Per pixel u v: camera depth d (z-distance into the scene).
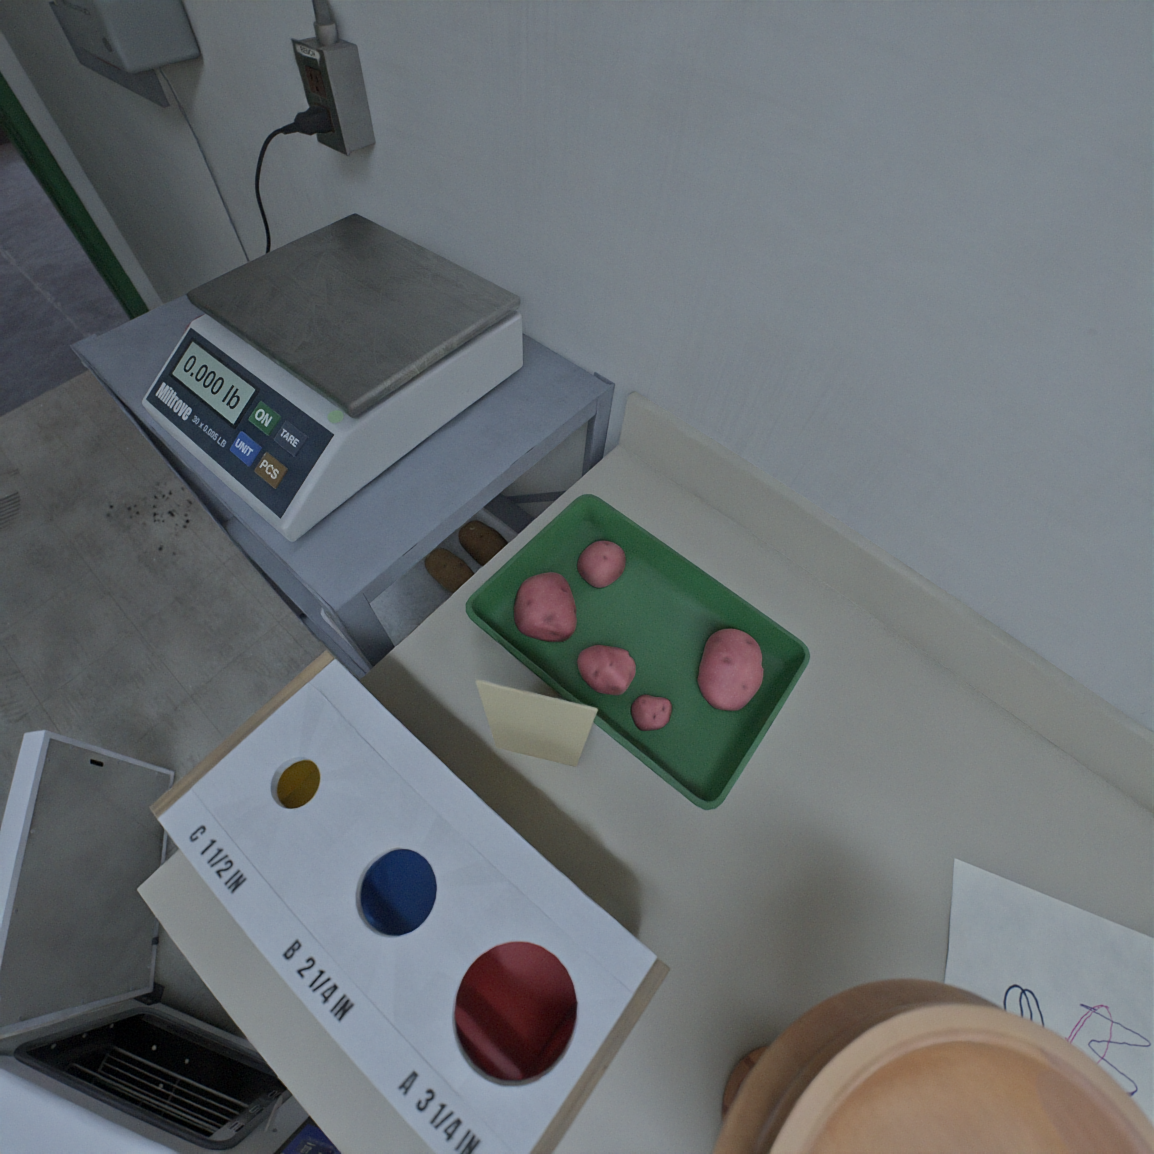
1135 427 0.369
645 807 0.522
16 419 1.800
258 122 0.816
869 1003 0.273
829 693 0.602
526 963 0.438
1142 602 0.445
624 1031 0.322
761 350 0.540
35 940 0.791
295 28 0.630
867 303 0.442
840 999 0.278
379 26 0.553
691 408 0.655
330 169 0.783
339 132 0.642
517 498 1.121
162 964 1.075
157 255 1.660
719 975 0.453
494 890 0.357
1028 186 0.324
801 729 0.577
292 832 0.361
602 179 0.521
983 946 0.478
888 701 0.603
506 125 0.545
